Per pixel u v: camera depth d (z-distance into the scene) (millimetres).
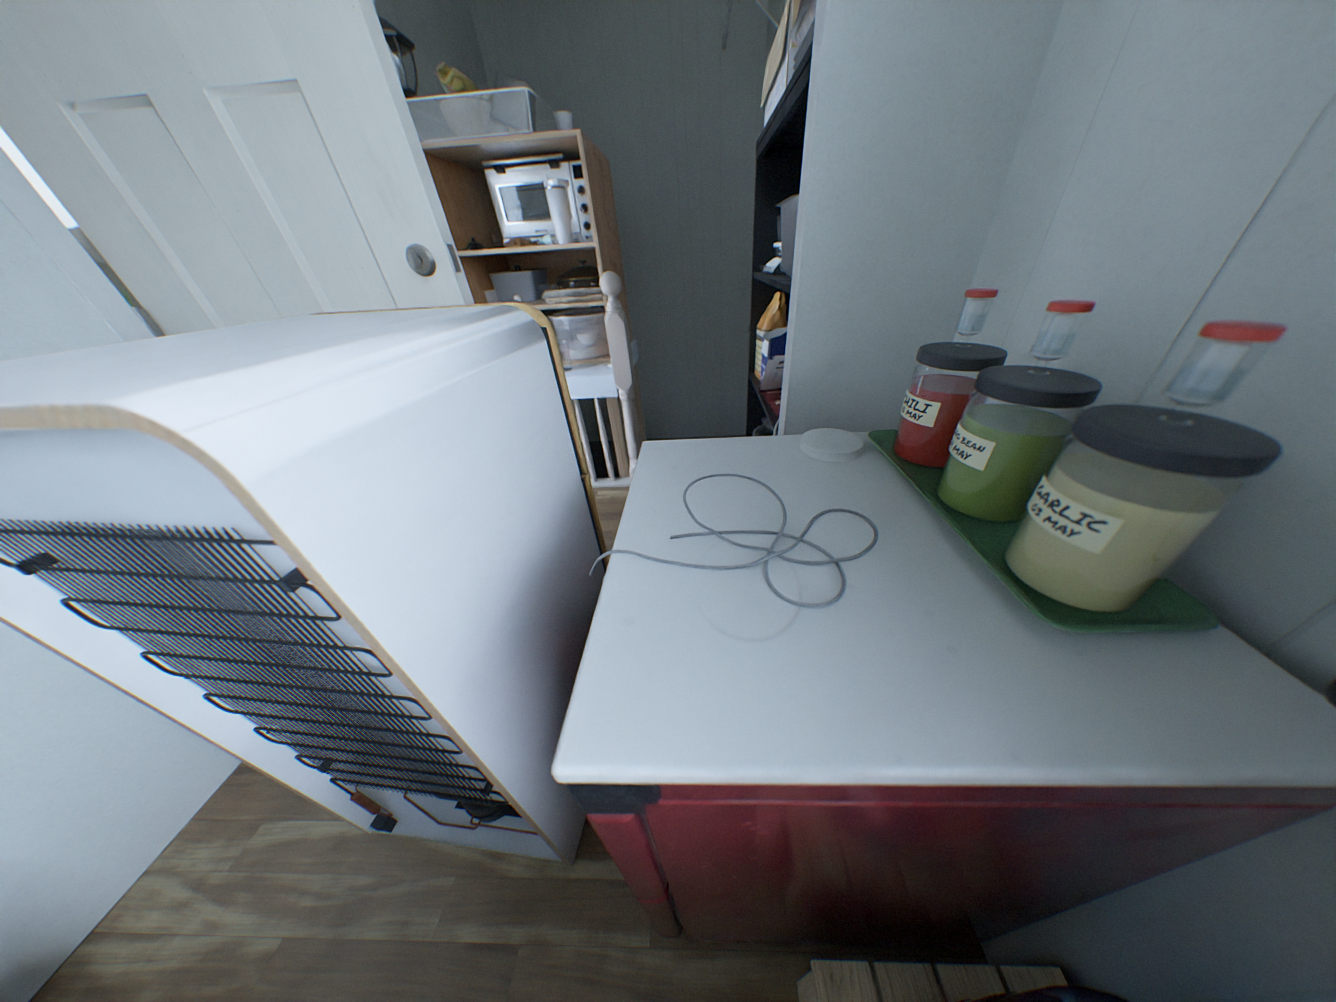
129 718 861
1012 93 544
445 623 450
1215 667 296
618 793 285
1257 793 257
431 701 431
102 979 740
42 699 750
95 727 813
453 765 612
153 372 311
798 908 511
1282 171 315
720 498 537
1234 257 345
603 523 1915
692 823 320
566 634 781
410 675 402
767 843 347
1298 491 313
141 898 835
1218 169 354
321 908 806
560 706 760
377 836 903
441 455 439
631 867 408
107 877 822
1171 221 390
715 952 724
